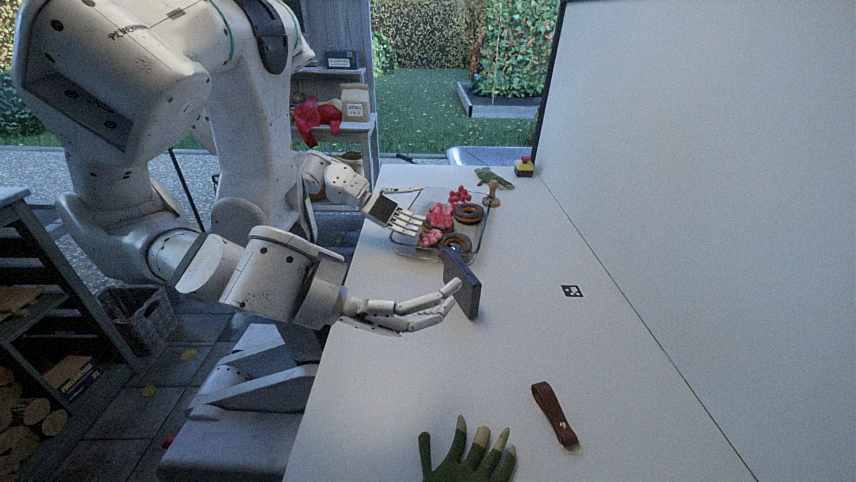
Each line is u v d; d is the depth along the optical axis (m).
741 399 0.541
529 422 0.578
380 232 1.078
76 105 0.398
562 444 0.539
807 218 0.452
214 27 0.439
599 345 0.721
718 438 0.565
